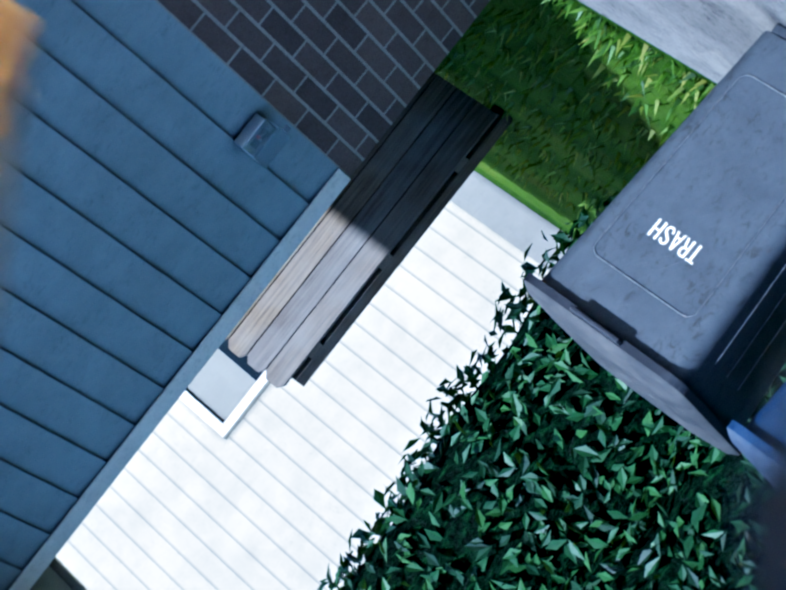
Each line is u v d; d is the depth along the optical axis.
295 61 5.942
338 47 6.045
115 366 6.111
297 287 9.686
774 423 0.134
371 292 9.614
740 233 4.689
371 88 6.260
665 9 5.590
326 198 6.383
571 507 6.877
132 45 5.449
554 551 6.935
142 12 5.400
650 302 4.712
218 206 6.054
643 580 6.627
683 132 4.866
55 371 5.940
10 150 0.120
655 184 4.837
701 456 6.748
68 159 5.501
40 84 5.280
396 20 6.167
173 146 5.782
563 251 7.164
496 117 9.566
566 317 4.773
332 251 9.677
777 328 4.862
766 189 4.708
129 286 5.968
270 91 5.936
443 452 7.200
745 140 4.785
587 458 6.957
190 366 6.353
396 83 6.334
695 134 4.849
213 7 5.577
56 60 5.282
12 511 6.143
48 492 6.205
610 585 6.756
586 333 4.739
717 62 5.714
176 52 5.577
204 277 6.192
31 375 5.863
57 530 6.319
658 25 5.822
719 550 6.528
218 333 6.364
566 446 6.965
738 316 4.664
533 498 6.947
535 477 6.925
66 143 5.459
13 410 5.902
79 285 5.803
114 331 6.028
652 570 6.541
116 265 5.875
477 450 7.004
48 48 5.238
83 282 5.807
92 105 5.454
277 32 5.818
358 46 6.107
